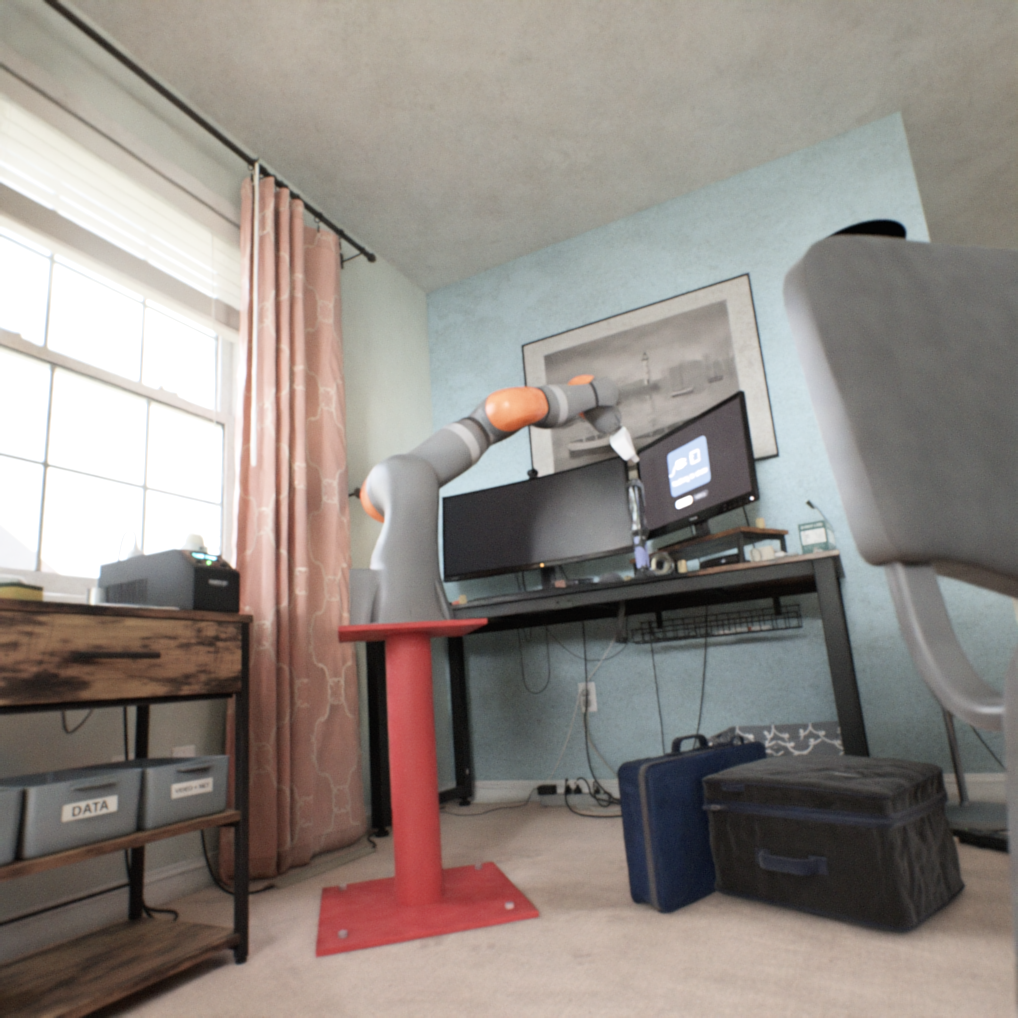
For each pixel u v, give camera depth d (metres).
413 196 2.692
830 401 0.452
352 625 1.443
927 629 0.402
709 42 2.129
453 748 2.905
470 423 1.827
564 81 2.226
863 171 2.487
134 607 1.156
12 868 0.940
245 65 2.079
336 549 2.299
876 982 0.976
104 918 1.540
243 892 1.262
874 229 2.043
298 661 2.022
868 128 2.503
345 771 2.154
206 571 1.323
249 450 2.073
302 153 2.432
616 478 2.471
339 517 2.336
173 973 1.219
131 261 1.906
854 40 2.164
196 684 1.244
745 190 2.685
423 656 1.586
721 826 1.394
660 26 2.063
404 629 1.507
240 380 2.075
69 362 1.782
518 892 1.495
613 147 2.524
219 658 1.298
